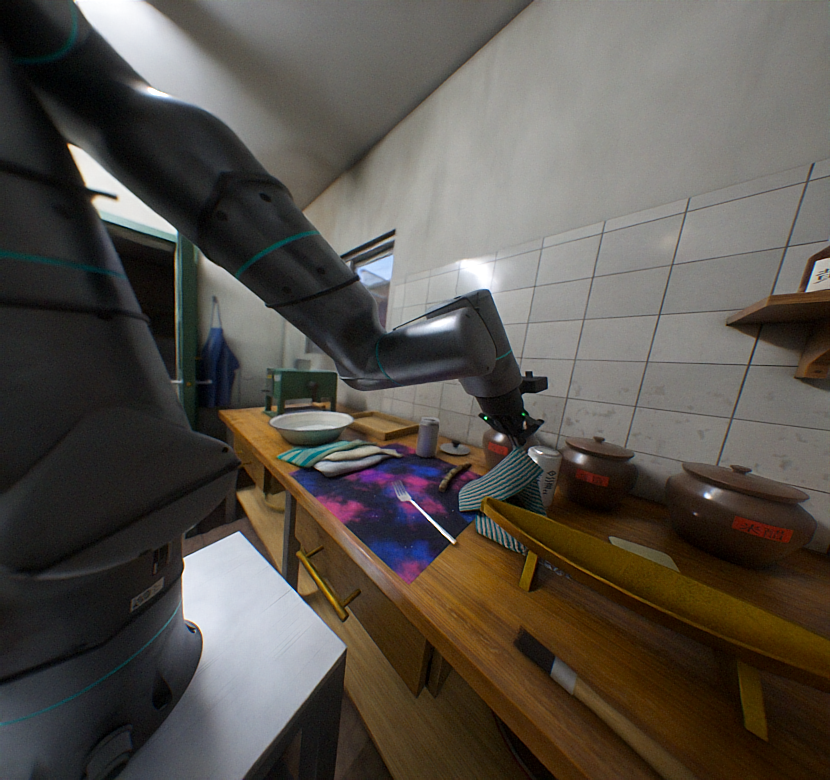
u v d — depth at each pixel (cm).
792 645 21.6
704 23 50.2
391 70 91.8
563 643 24.9
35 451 12.9
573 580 32.8
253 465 78.1
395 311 114.9
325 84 98.1
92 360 13.8
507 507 38.1
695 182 51.5
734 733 19.3
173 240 150.6
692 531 41.2
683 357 52.7
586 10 63.6
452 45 83.4
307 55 89.1
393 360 26.4
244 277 20.7
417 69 90.9
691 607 25.6
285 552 65.3
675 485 43.8
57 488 12.9
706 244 50.2
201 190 16.1
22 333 11.7
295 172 146.0
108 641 19.5
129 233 140.3
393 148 114.7
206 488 19.7
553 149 69.4
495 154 81.1
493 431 66.5
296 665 29.0
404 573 31.8
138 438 15.5
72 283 12.8
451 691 52.9
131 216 139.4
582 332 65.0
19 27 11.8
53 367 12.6
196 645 29.4
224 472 20.6
